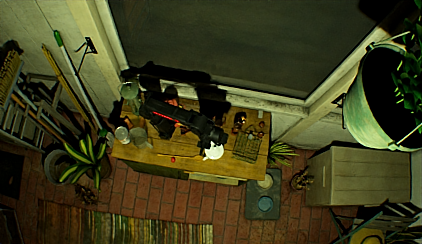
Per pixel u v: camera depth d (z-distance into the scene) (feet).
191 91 5.301
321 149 7.897
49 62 4.355
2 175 6.704
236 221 7.265
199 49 4.263
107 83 5.379
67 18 3.309
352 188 6.111
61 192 6.906
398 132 1.471
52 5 3.013
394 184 6.255
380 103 1.529
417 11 2.249
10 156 6.935
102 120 7.684
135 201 7.130
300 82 4.808
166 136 4.695
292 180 7.369
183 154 5.030
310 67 4.280
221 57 4.410
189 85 5.250
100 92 5.907
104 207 6.967
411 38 1.336
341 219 7.542
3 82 3.335
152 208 7.129
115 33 3.799
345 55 3.771
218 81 5.238
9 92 3.584
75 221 6.702
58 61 4.606
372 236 5.812
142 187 7.267
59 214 6.682
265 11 9.467
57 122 7.492
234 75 4.930
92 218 6.798
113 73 4.712
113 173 7.279
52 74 5.210
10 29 3.531
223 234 7.128
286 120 6.070
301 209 7.534
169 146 5.045
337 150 6.358
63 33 3.682
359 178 6.204
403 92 1.274
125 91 4.282
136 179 7.311
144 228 6.911
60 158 6.898
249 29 3.619
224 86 5.205
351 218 7.577
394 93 1.509
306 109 5.454
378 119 1.475
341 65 3.854
